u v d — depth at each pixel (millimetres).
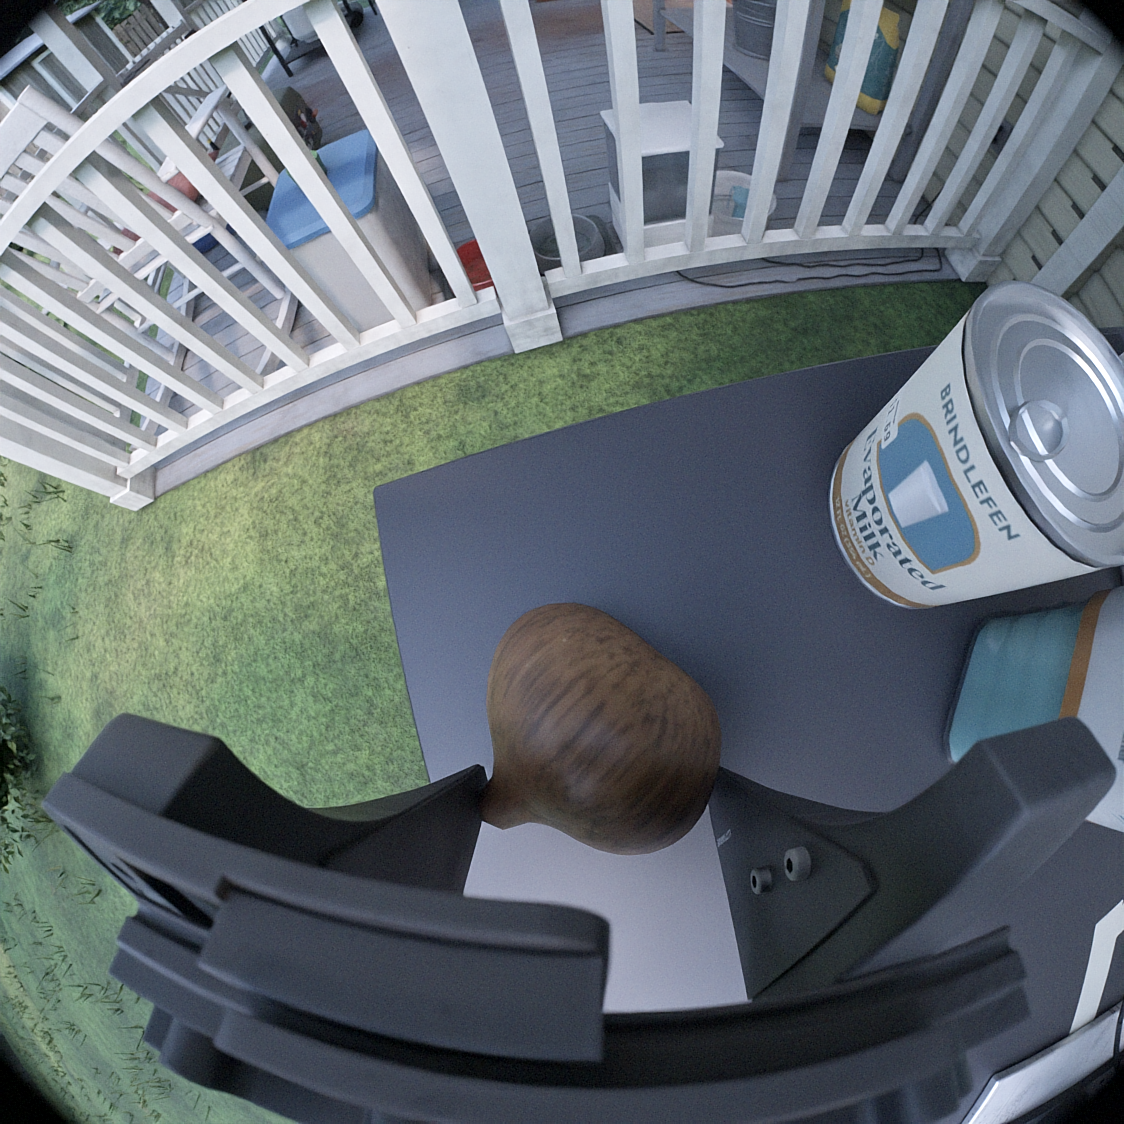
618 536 183
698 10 393
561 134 1278
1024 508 75
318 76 1739
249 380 965
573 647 117
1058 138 427
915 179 700
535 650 119
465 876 118
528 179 1242
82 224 599
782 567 173
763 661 168
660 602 177
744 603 172
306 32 1643
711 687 169
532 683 114
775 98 540
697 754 108
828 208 1096
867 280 1038
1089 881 116
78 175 325
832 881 60
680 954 149
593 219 1170
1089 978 94
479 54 1510
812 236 895
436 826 100
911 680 157
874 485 134
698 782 108
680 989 145
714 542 178
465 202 673
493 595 185
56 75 1489
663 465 186
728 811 116
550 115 559
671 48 1364
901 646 161
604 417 193
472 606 186
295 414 1179
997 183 648
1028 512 75
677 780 104
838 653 164
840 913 55
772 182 736
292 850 51
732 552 176
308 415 1171
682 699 112
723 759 163
